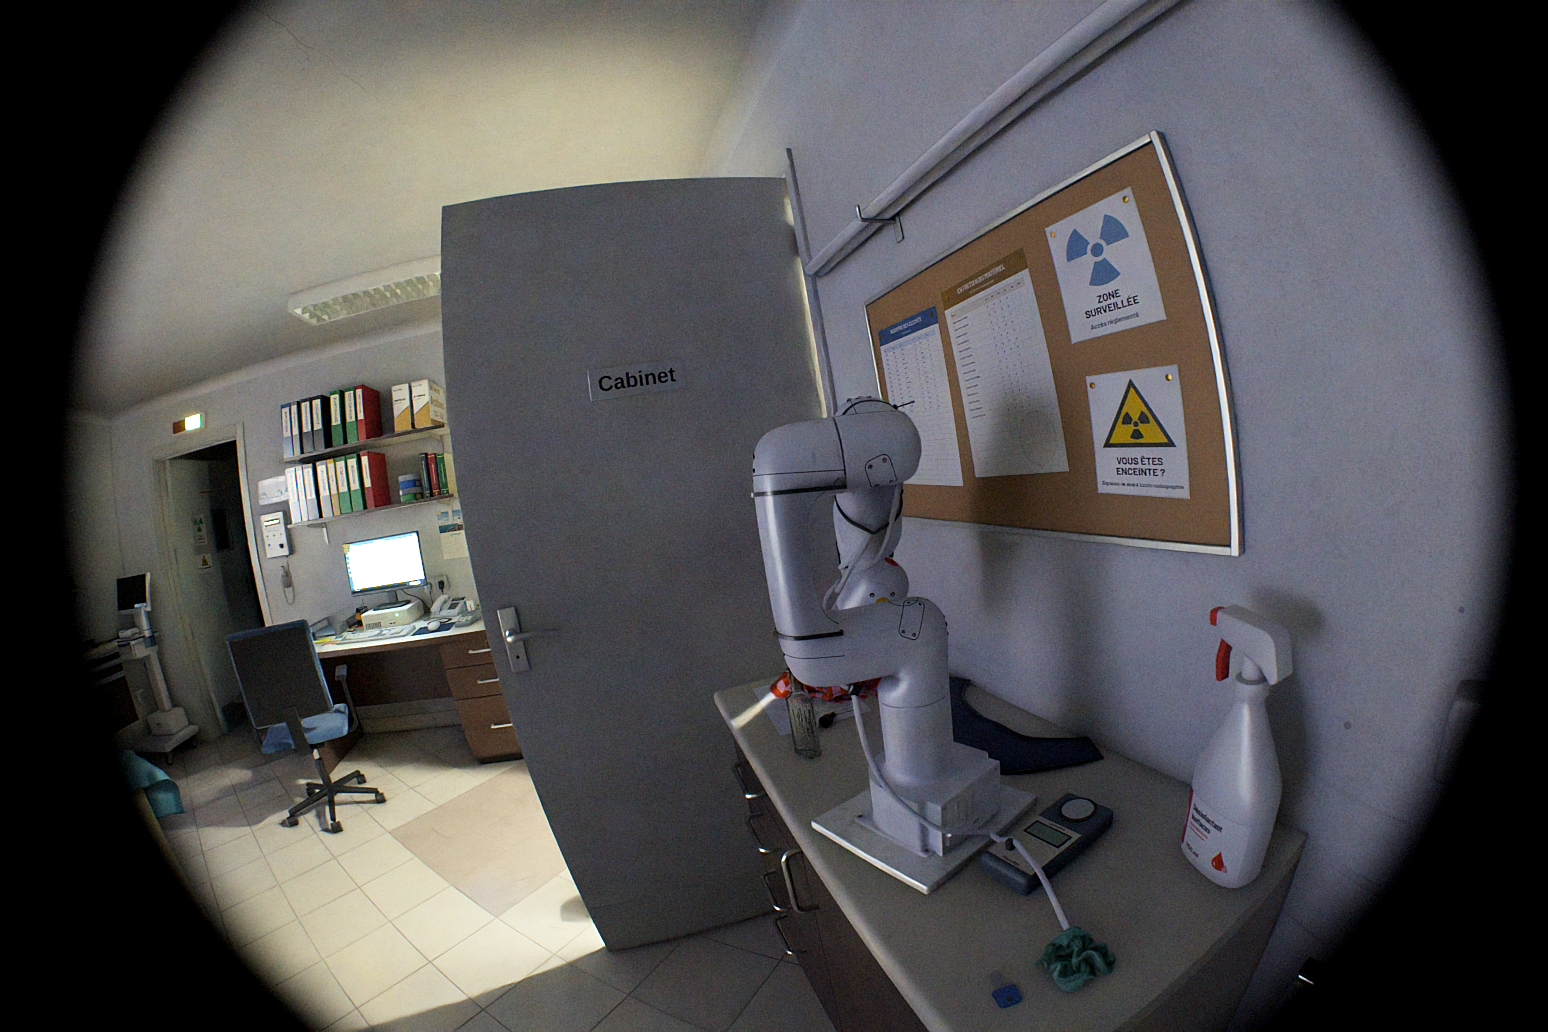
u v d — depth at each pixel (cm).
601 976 107.6
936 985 34.0
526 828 184.8
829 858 56.3
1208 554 48.8
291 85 79.6
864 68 92.5
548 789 116.3
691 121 165.1
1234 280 40.4
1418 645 25.0
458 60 101.6
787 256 139.8
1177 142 41.4
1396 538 27.6
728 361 134.2
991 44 60.8
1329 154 26.5
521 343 117.7
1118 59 43.7
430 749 255.5
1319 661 35.2
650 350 127.9
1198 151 39.4
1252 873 31.2
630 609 125.3
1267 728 33.6
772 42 125.8
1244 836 31.7
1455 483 22.0
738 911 131.0
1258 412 41.0
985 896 44.3
